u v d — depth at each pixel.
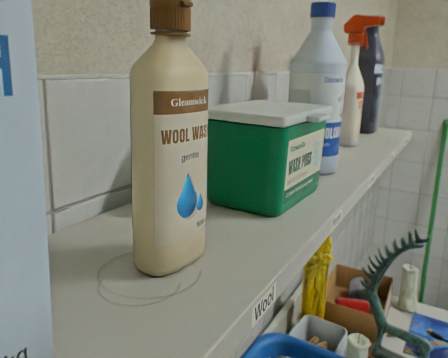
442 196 2.312
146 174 0.354
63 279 0.367
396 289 2.516
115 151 0.534
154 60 0.339
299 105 0.610
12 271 0.235
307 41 0.707
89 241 0.441
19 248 0.237
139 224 0.368
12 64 0.221
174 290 0.355
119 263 0.397
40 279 0.254
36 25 0.427
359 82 0.958
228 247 0.438
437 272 2.392
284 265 0.405
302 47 0.711
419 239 0.972
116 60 0.526
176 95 0.346
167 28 0.345
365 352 0.921
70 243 0.435
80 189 0.493
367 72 1.129
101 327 0.305
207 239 0.455
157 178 0.352
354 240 2.045
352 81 0.957
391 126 2.372
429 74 2.242
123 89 0.533
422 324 1.215
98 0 0.491
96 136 0.504
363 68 1.132
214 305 0.335
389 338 1.153
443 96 2.229
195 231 0.393
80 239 0.445
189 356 0.279
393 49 2.309
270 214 0.519
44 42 0.437
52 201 0.463
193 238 0.393
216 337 0.298
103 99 0.506
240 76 0.803
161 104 0.340
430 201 2.345
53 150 0.454
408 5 2.241
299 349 0.652
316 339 1.047
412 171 2.362
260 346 0.645
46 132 0.446
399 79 2.313
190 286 0.361
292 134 0.511
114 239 0.447
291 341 0.659
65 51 0.460
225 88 0.758
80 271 0.381
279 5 0.935
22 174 0.233
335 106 0.704
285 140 0.499
